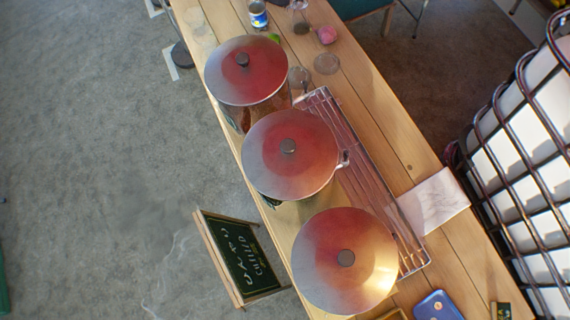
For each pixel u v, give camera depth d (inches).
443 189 44.56
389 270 24.16
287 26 56.04
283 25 56.17
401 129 48.16
